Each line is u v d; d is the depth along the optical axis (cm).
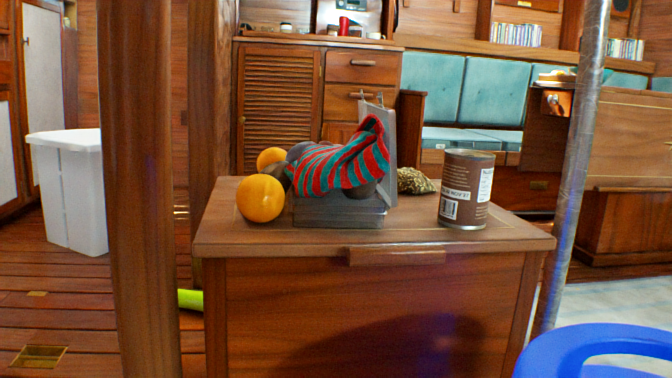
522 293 66.6
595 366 45.2
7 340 102.5
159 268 58.3
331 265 60.4
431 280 63.5
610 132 150.7
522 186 225.6
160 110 54.4
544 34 292.1
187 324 119.0
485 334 67.5
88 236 156.0
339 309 62.3
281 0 261.3
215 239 56.7
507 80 268.1
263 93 221.6
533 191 227.4
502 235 63.7
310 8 265.1
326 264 60.2
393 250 56.4
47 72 208.5
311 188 64.2
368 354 64.9
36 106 198.6
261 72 219.3
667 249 178.7
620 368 44.6
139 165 53.8
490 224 68.7
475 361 68.6
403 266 62.2
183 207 224.8
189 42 121.8
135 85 51.5
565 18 287.3
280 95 222.7
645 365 104.5
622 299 142.0
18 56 179.9
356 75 226.2
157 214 56.7
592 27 62.4
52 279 137.4
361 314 63.0
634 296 144.2
